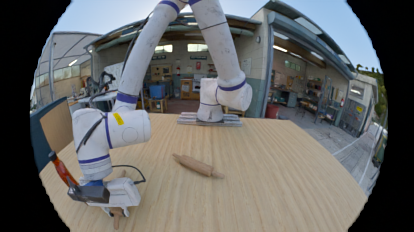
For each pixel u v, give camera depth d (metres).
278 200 0.245
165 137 0.585
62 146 0.313
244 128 0.742
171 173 0.362
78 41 1.071
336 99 2.534
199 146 0.536
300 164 0.384
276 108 2.202
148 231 0.145
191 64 4.359
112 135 0.183
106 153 0.177
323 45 1.171
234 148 0.531
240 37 2.780
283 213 0.194
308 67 4.108
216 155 0.479
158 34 0.290
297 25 1.114
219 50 0.379
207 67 4.443
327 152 0.417
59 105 0.363
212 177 0.362
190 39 3.860
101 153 0.158
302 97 4.961
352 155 0.917
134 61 0.272
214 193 0.298
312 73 3.897
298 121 2.931
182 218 0.207
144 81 4.510
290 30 1.266
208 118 0.749
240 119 0.891
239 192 0.299
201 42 3.974
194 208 0.243
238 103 0.548
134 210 0.190
